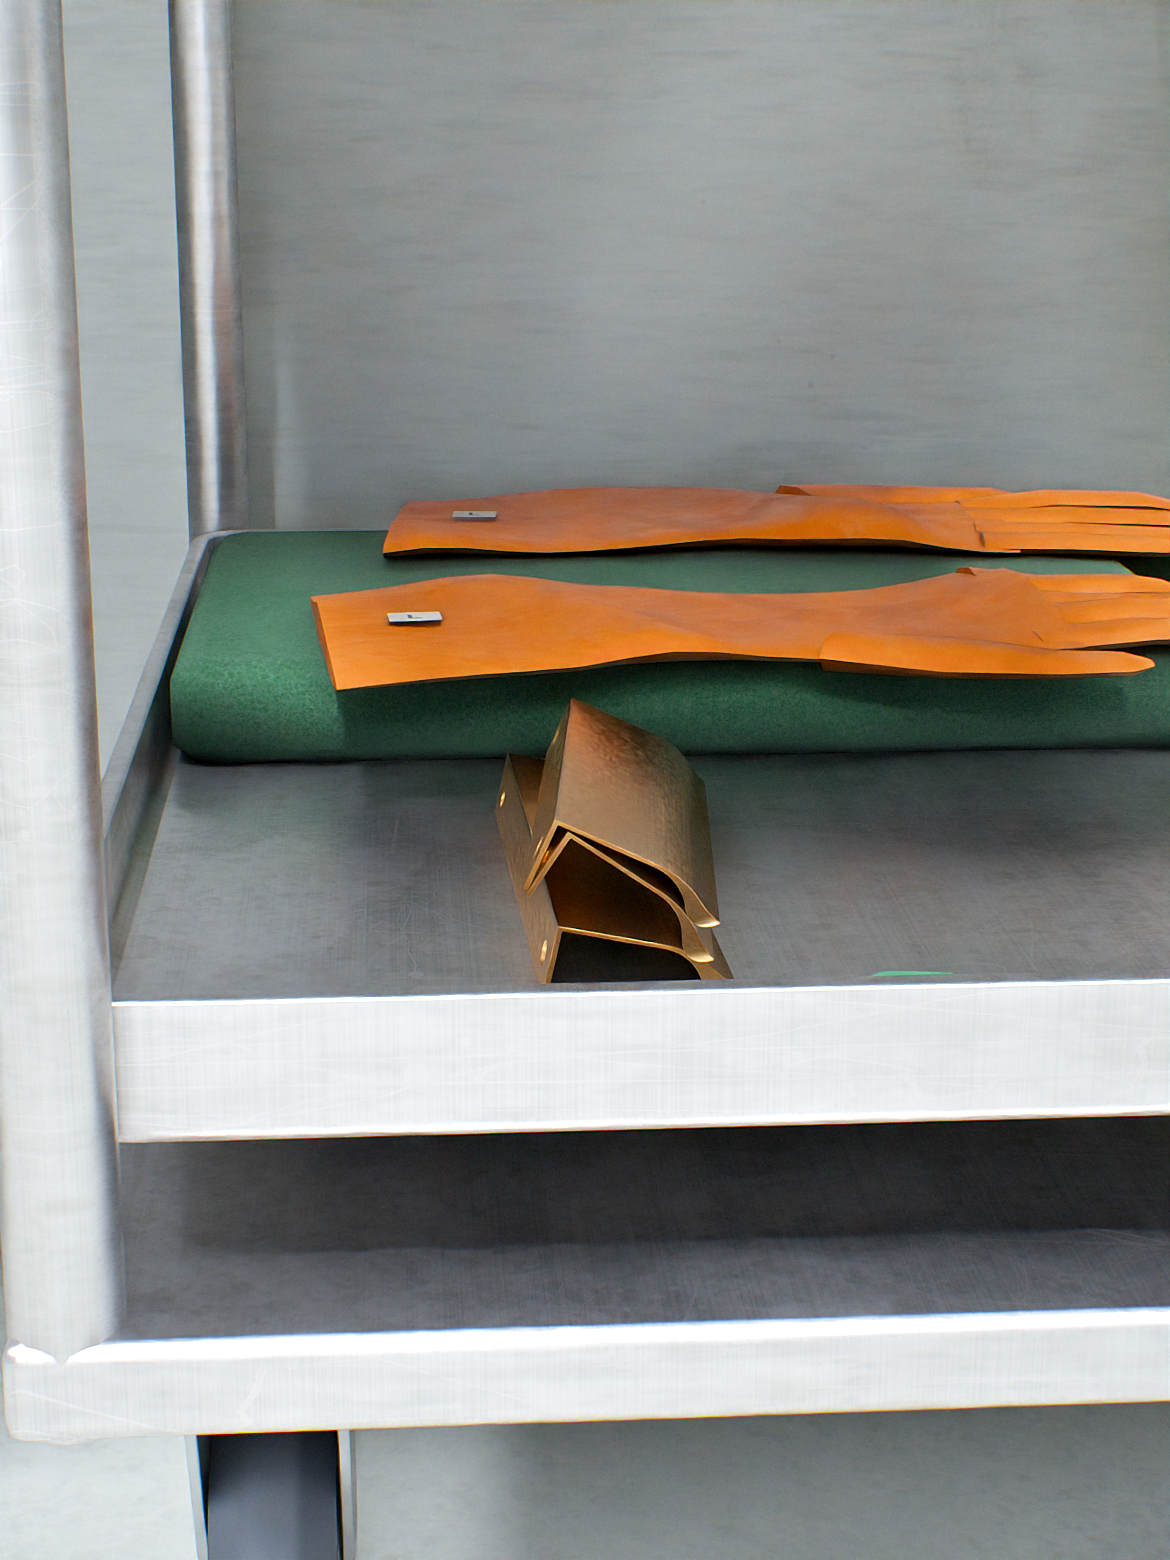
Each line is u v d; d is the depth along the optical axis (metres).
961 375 1.158
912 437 1.164
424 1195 0.604
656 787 0.676
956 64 1.120
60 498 0.490
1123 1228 0.589
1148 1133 0.639
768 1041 0.554
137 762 0.737
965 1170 0.618
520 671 0.754
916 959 0.632
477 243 1.126
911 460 1.166
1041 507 1.000
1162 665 0.805
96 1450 0.798
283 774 0.785
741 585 0.895
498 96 1.110
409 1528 0.757
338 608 0.811
